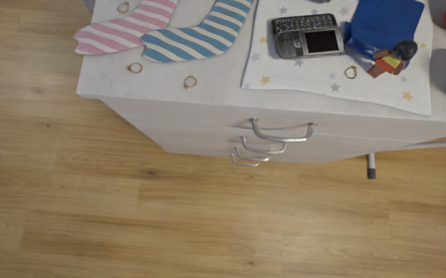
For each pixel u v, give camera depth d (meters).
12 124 1.277
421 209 1.195
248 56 0.420
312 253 1.148
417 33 0.428
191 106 0.458
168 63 0.417
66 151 1.247
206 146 0.901
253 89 0.407
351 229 1.172
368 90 0.403
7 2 1.439
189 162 1.239
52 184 1.211
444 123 0.407
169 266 1.132
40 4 1.437
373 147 0.692
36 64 1.353
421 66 0.413
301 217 1.183
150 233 1.163
